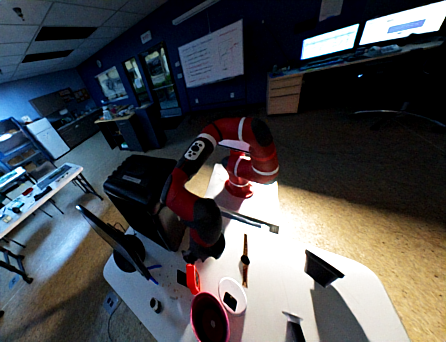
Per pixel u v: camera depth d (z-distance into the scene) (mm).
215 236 353
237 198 999
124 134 3074
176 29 3143
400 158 1354
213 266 705
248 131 511
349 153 1563
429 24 1585
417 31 1653
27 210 1485
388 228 1003
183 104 4130
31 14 1791
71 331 1097
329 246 1025
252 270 648
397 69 2017
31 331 1177
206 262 727
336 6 1982
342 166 1470
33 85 4626
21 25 1924
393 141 1514
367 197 1188
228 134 570
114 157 3437
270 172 633
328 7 2019
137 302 686
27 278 1505
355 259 937
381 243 957
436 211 996
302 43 2220
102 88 5735
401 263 866
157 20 3235
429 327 689
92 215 759
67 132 4946
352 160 1488
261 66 2758
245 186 979
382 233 993
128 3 2439
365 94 2291
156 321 614
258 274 632
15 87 4273
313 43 2155
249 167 761
